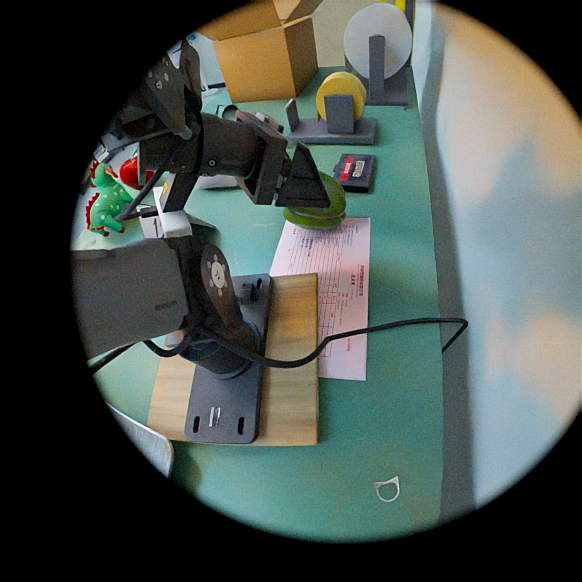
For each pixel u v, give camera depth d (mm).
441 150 600
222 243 377
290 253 353
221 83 3702
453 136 488
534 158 200
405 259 334
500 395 227
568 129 148
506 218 254
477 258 331
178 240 153
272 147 218
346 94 460
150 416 221
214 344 206
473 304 331
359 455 208
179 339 193
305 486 195
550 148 175
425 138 878
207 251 173
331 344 272
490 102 297
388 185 432
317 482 197
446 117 553
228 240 380
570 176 152
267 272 338
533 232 201
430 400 232
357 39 556
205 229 400
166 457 184
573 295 146
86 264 85
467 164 394
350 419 227
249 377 234
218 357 202
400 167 463
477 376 289
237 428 207
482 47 306
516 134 232
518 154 229
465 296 366
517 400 195
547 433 144
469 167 384
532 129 201
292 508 184
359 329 268
